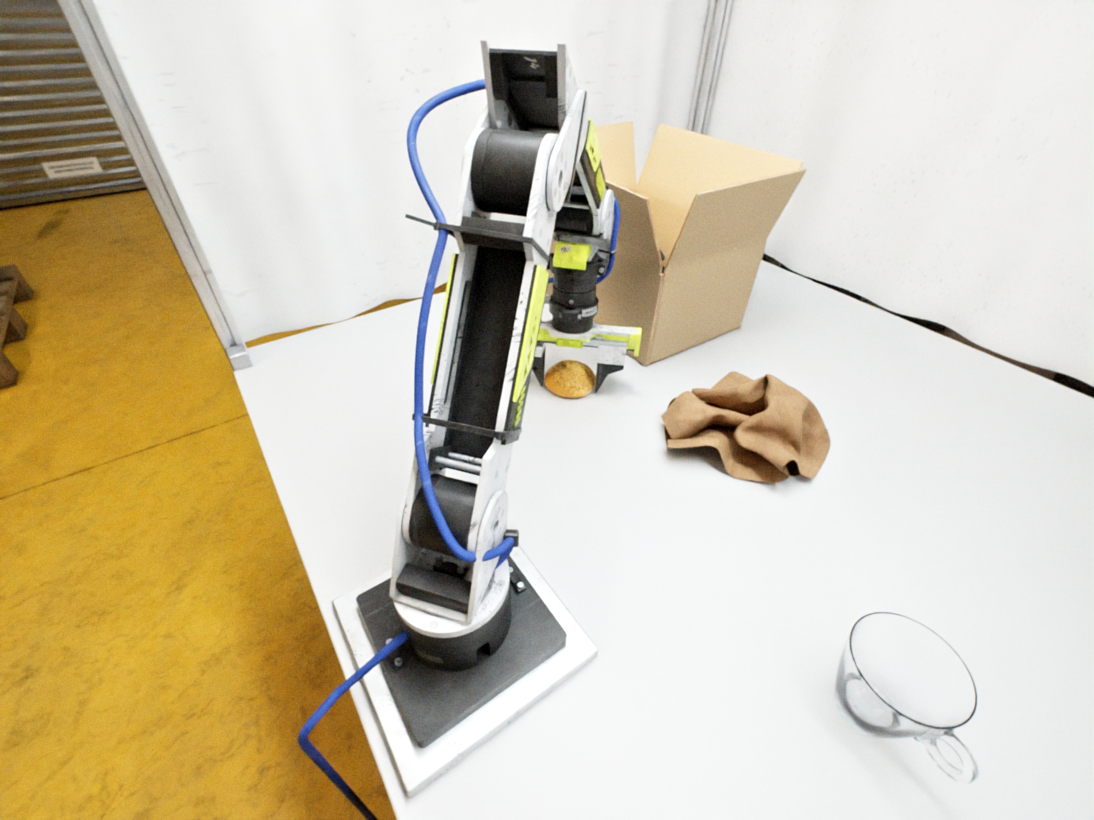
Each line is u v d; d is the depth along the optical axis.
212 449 1.629
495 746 0.393
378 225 0.860
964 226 0.815
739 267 0.774
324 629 1.180
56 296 2.401
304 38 0.662
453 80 0.798
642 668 0.440
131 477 1.533
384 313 0.909
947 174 0.803
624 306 0.778
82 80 3.206
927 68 0.780
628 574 0.510
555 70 0.336
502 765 0.384
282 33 0.644
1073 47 0.657
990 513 0.576
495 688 0.401
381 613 0.447
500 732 0.401
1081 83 0.668
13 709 1.042
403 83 0.760
